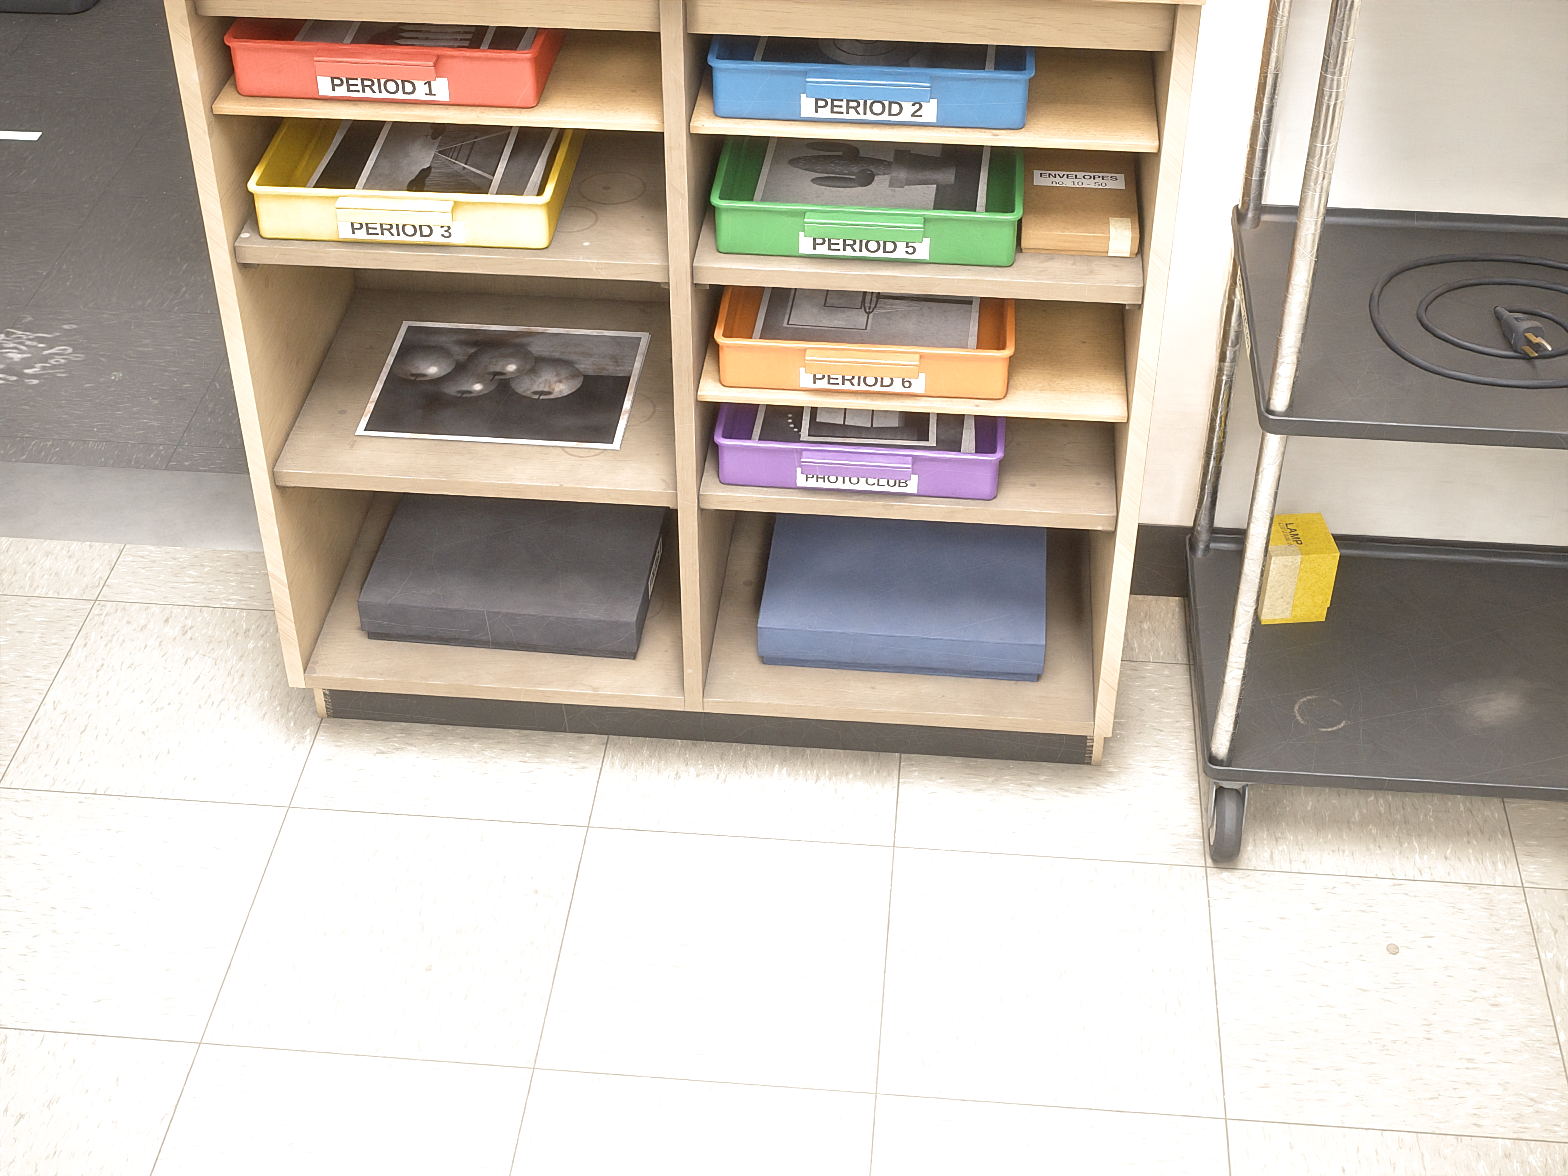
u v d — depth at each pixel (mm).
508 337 2242
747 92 1798
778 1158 1891
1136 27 1725
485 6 1765
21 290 3016
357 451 2089
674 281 1884
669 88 1773
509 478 2055
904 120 1800
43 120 3413
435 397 2157
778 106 1803
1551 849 2176
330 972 2056
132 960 2068
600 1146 1901
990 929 2096
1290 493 2389
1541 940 2083
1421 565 2361
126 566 2537
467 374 2189
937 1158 1891
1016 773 2264
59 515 2606
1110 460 2075
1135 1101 1937
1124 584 2041
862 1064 1971
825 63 1877
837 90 1770
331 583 2290
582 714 2294
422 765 2275
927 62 1878
